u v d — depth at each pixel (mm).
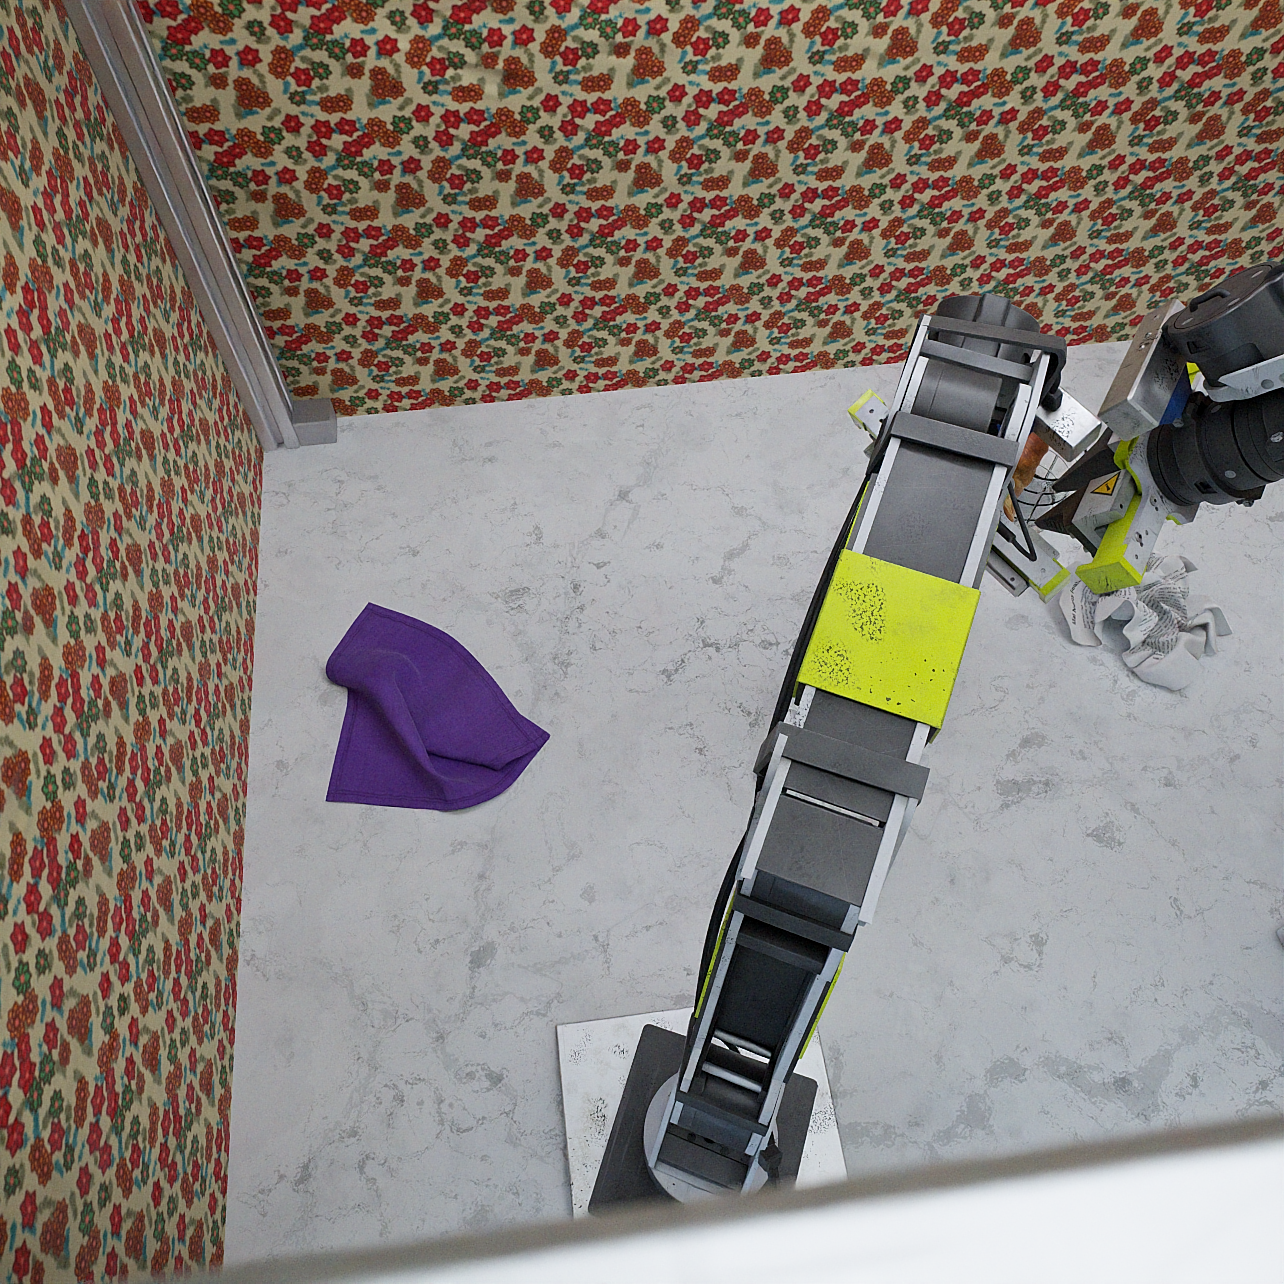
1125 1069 889
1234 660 1079
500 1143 861
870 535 552
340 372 1175
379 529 1156
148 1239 698
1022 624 1099
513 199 1018
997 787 1012
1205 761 1025
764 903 551
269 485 1185
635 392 1253
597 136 974
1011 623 1100
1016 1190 51
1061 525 748
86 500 730
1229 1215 51
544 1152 858
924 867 974
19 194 682
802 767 509
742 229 1082
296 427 1185
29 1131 571
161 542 861
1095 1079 886
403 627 1095
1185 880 968
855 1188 52
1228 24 961
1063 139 1041
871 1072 888
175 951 795
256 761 1024
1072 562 1137
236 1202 840
